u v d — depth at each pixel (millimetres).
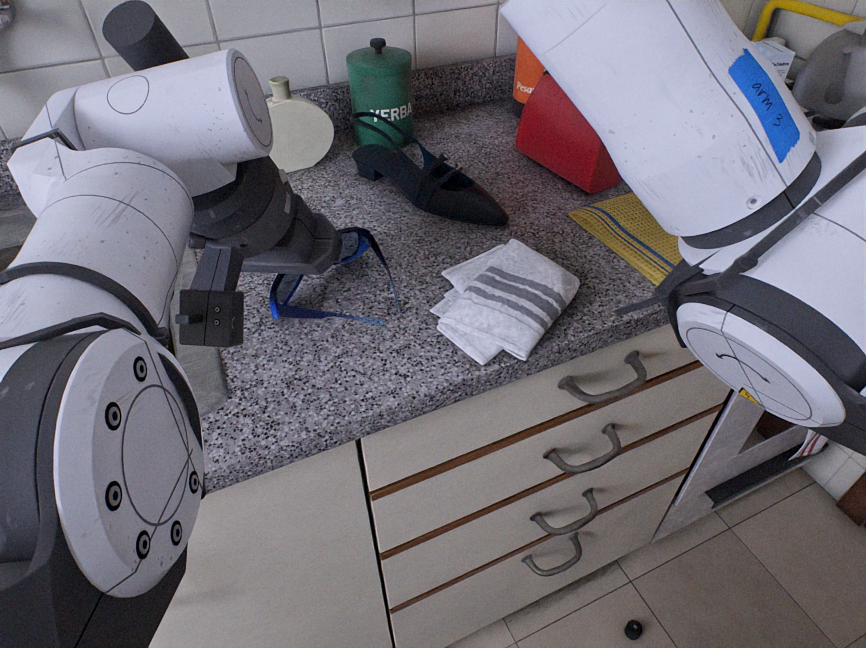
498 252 636
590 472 851
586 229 709
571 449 774
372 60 799
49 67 734
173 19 760
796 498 1418
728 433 1007
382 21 876
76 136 327
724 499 1173
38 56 722
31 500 131
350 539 671
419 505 691
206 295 421
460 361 544
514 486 770
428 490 677
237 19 791
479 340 554
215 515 535
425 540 755
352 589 757
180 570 187
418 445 608
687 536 1347
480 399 603
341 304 608
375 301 611
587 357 643
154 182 282
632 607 1229
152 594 168
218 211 395
